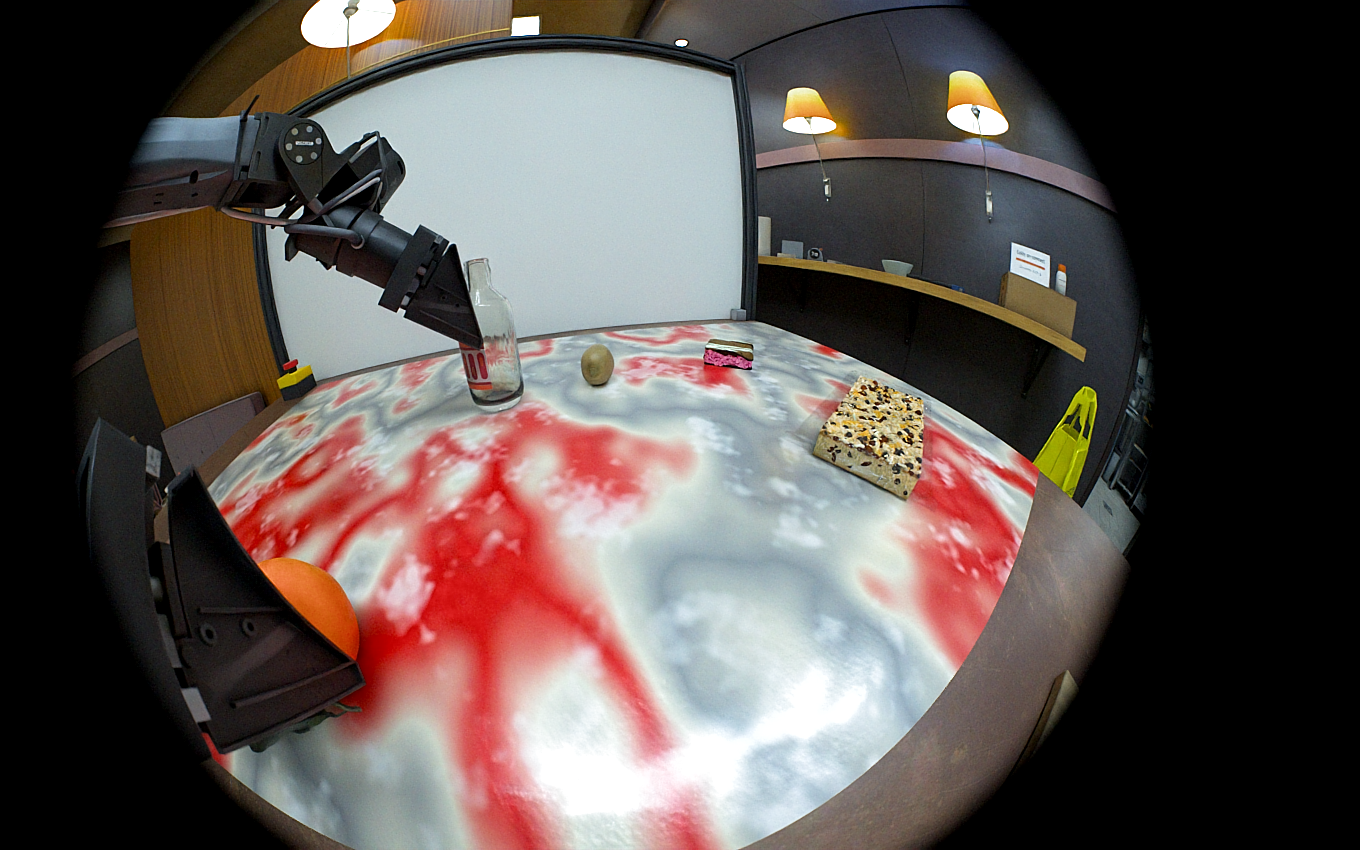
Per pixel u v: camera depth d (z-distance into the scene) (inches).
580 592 5.40
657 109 18.19
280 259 15.03
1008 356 19.73
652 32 33.71
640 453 9.58
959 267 24.43
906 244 32.36
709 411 11.78
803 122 36.22
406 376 18.51
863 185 34.74
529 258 22.48
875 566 4.73
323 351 20.39
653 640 4.41
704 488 7.93
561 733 2.91
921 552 4.53
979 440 7.53
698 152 20.74
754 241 24.71
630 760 2.49
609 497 7.88
